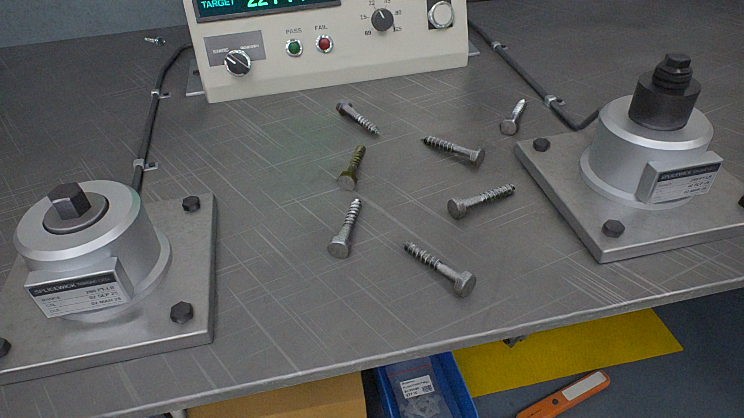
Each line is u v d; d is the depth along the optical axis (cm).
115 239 32.6
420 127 53.0
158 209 42.7
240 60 56.3
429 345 33.1
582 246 39.0
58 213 32.7
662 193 38.1
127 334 33.2
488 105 55.7
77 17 75.6
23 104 61.4
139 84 63.9
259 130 54.2
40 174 50.0
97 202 34.3
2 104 61.6
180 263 37.8
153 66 67.8
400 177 46.7
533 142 46.6
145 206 43.1
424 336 33.5
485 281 36.8
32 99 62.3
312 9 57.2
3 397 31.7
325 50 58.6
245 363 32.7
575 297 35.3
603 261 37.3
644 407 100.5
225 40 56.5
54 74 67.4
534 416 98.0
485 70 62.1
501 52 64.2
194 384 31.7
